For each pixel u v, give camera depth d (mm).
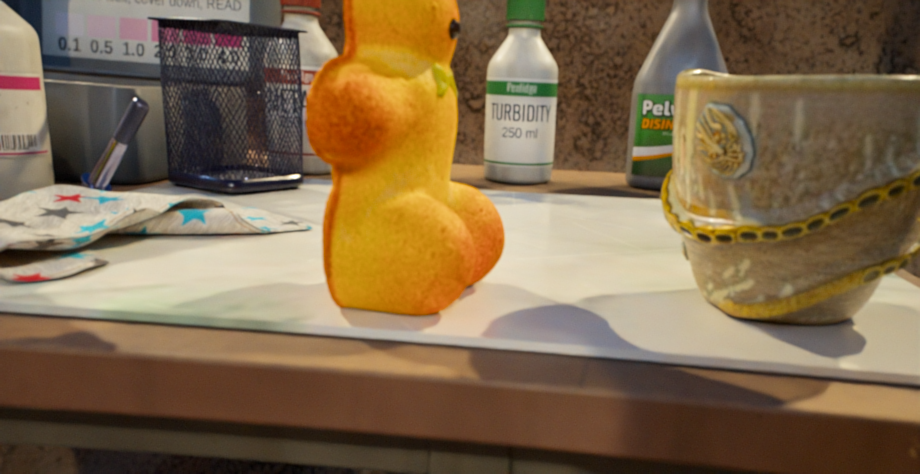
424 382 227
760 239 258
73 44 813
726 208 269
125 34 807
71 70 740
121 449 286
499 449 267
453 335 252
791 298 265
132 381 238
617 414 223
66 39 813
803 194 254
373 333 255
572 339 253
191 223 376
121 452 1354
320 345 248
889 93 244
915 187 248
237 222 381
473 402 227
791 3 1275
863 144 247
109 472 1342
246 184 512
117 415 283
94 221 338
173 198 373
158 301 275
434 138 271
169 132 583
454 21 270
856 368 240
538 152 664
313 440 277
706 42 646
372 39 264
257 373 233
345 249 260
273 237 389
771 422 218
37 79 463
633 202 567
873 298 323
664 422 221
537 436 227
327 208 259
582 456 267
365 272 259
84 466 1357
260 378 233
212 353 238
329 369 230
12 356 240
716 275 285
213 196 503
